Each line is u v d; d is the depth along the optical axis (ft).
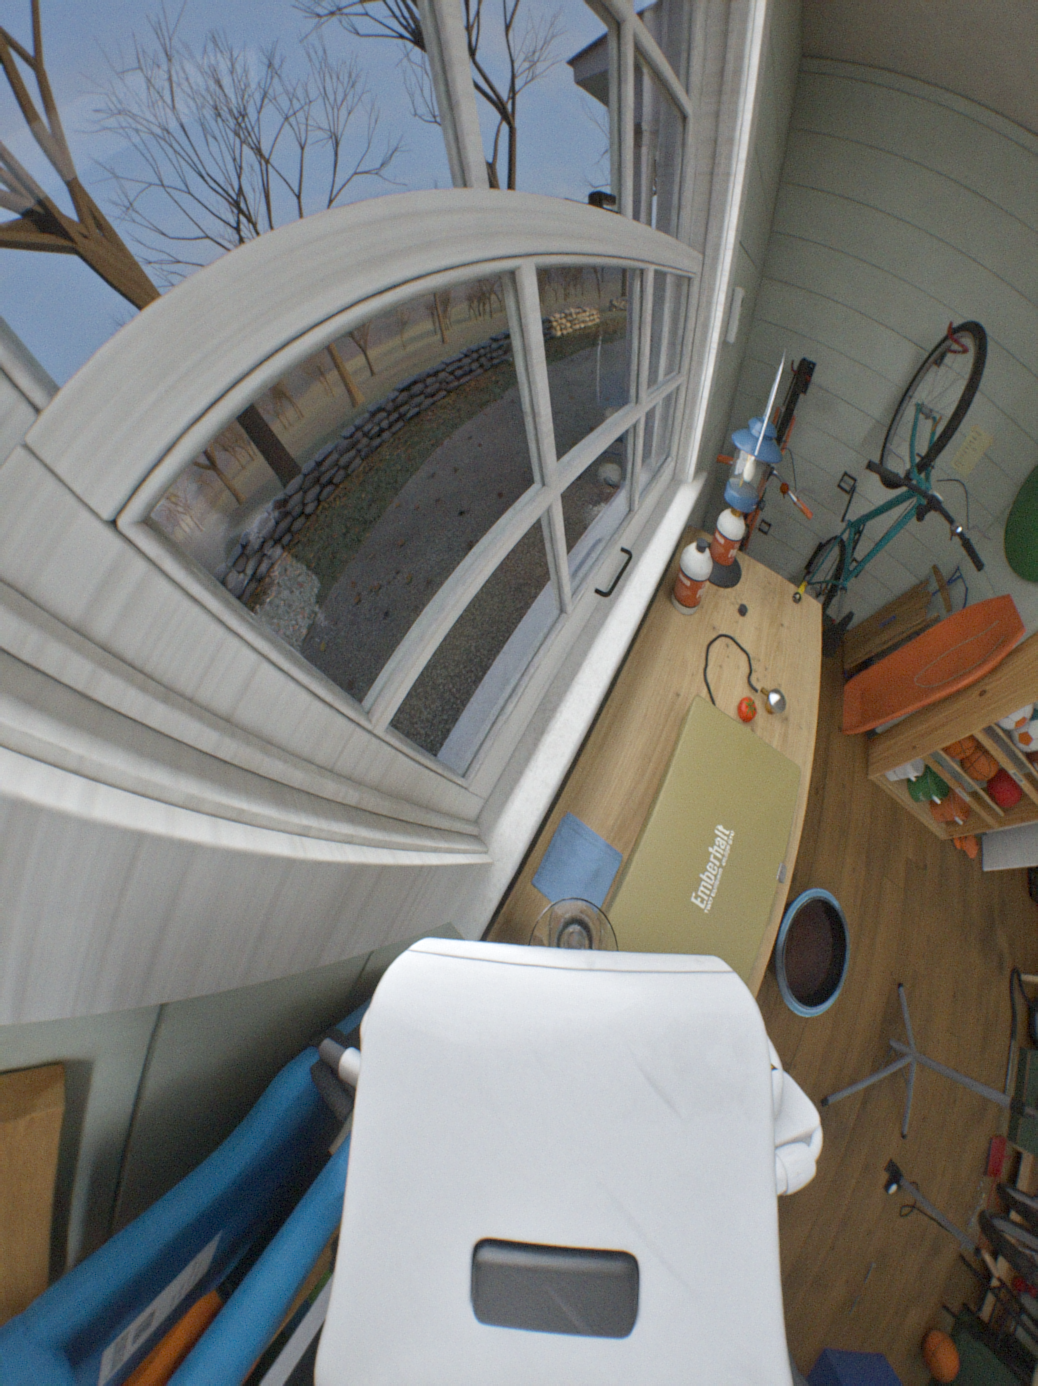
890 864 3.433
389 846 0.611
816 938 2.791
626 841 1.881
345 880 0.428
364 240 0.171
